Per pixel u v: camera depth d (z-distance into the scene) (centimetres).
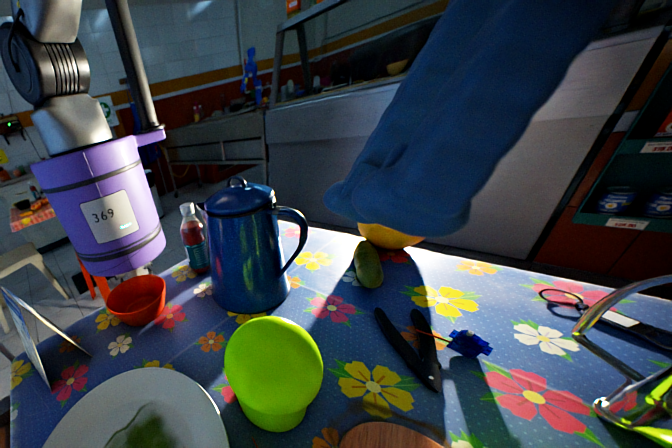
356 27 447.6
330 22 474.8
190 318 43.4
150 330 43.4
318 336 34.2
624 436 19.8
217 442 24.9
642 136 85.6
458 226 12.8
